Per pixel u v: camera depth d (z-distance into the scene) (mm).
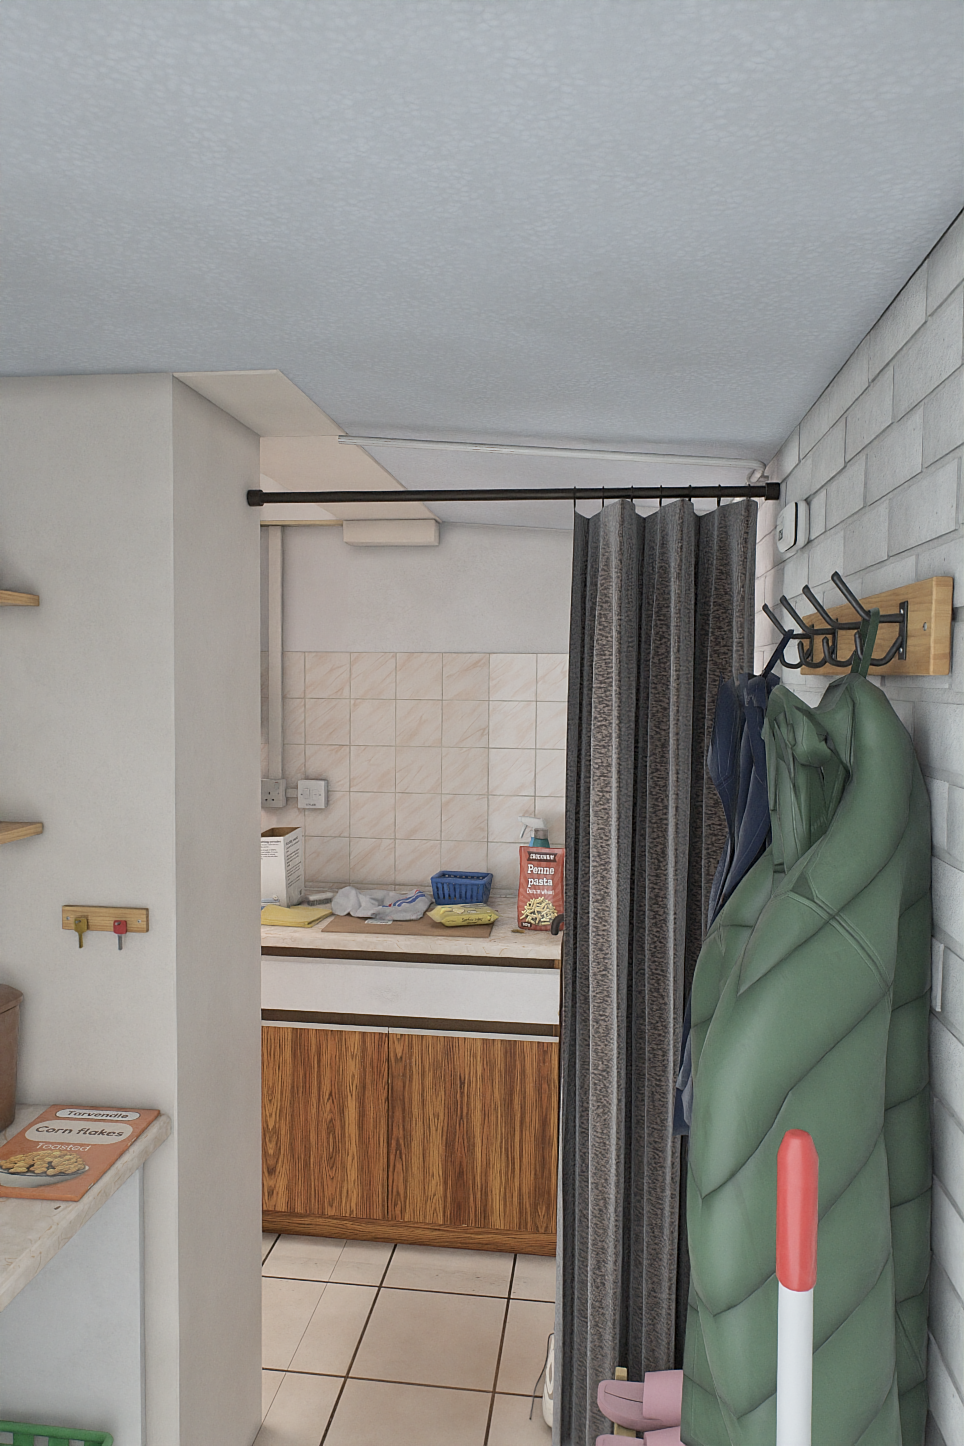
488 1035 2692
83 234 1104
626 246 1031
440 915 2797
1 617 1672
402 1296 2584
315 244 1090
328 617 3241
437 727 3211
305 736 3270
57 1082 1704
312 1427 2133
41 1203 1393
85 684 1659
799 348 1296
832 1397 826
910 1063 920
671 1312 1858
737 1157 815
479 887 3033
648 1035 1889
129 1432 1700
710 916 1548
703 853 1885
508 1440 2102
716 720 1480
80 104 840
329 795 3269
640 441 1877
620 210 953
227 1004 1901
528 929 2791
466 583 3177
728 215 945
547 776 3175
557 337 1330
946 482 932
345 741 3253
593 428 1807
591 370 1462
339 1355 2358
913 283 1046
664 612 1858
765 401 1549
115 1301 1690
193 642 1717
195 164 930
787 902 893
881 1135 849
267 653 3270
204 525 1755
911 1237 905
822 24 664
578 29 690
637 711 1982
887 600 1049
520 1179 2704
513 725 3180
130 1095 1688
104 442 1632
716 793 1862
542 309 1231
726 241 1001
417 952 2685
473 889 3039
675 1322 2050
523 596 3156
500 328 1313
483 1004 2691
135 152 916
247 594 1969
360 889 3273
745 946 906
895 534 1094
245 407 1802
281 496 1949
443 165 894
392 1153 2746
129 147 908
